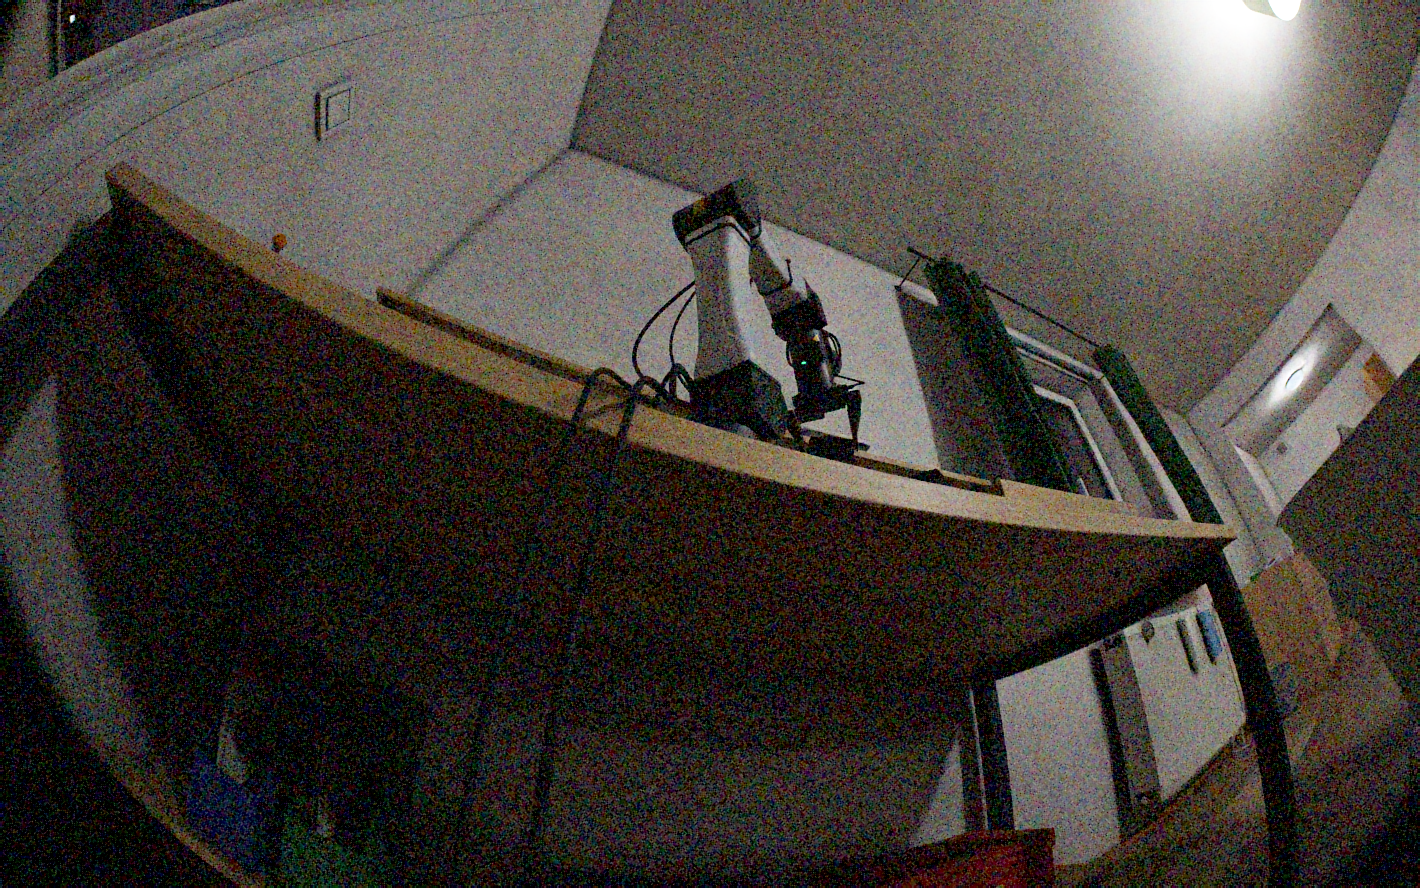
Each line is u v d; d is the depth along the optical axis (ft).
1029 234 7.014
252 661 0.599
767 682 2.230
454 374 0.666
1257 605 3.461
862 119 6.047
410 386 0.682
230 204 1.087
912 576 1.106
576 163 6.016
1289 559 3.304
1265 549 6.070
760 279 2.248
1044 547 1.047
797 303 2.356
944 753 2.063
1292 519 1.355
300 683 0.853
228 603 0.880
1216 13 4.170
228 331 0.633
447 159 3.094
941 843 1.277
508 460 0.798
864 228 7.087
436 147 2.851
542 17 3.516
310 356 0.656
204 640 0.699
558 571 1.173
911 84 5.700
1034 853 0.901
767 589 1.152
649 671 2.044
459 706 1.421
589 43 5.068
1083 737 2.261
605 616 1.463
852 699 2.284
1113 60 5.095
